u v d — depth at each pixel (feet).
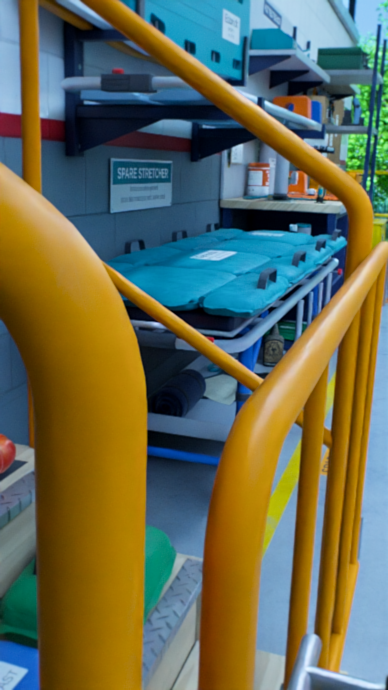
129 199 8.401
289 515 7.398
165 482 8.062
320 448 1.712
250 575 0.974
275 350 10.099
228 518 0.971
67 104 6.757
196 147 10.319
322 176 3.701
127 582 0.822
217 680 1.010
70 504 0.776
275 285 6.346
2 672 3.064
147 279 6.217
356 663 5.222
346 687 1.236
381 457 8.981
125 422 0.772
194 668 4.297
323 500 7.760
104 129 6.788
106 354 0.751
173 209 9.949
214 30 8.588
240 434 1.029
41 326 0.737
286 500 7.723
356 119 16.148
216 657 1.002
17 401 6.550
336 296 2.040
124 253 8.501
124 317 0.787
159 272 6.564
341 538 3.295
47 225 0.753
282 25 14.763
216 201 11.885
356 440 3.162
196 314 5.833
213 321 5.794
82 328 0.739
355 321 2.332
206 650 1.012
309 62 13.232
